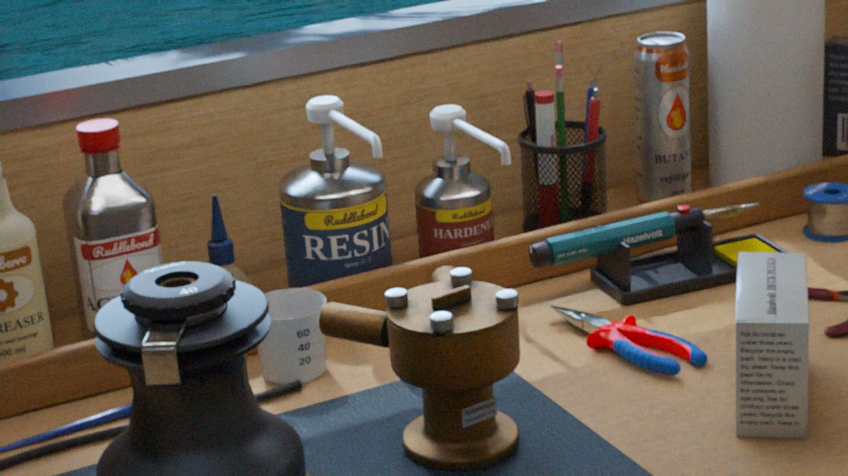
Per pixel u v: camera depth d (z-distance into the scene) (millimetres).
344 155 1443
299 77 1529
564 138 1534
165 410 1086
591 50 1659
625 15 1665
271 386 1335
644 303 1437
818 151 1652
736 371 1188
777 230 1574
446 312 1146
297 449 1131
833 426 1212
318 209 1420
